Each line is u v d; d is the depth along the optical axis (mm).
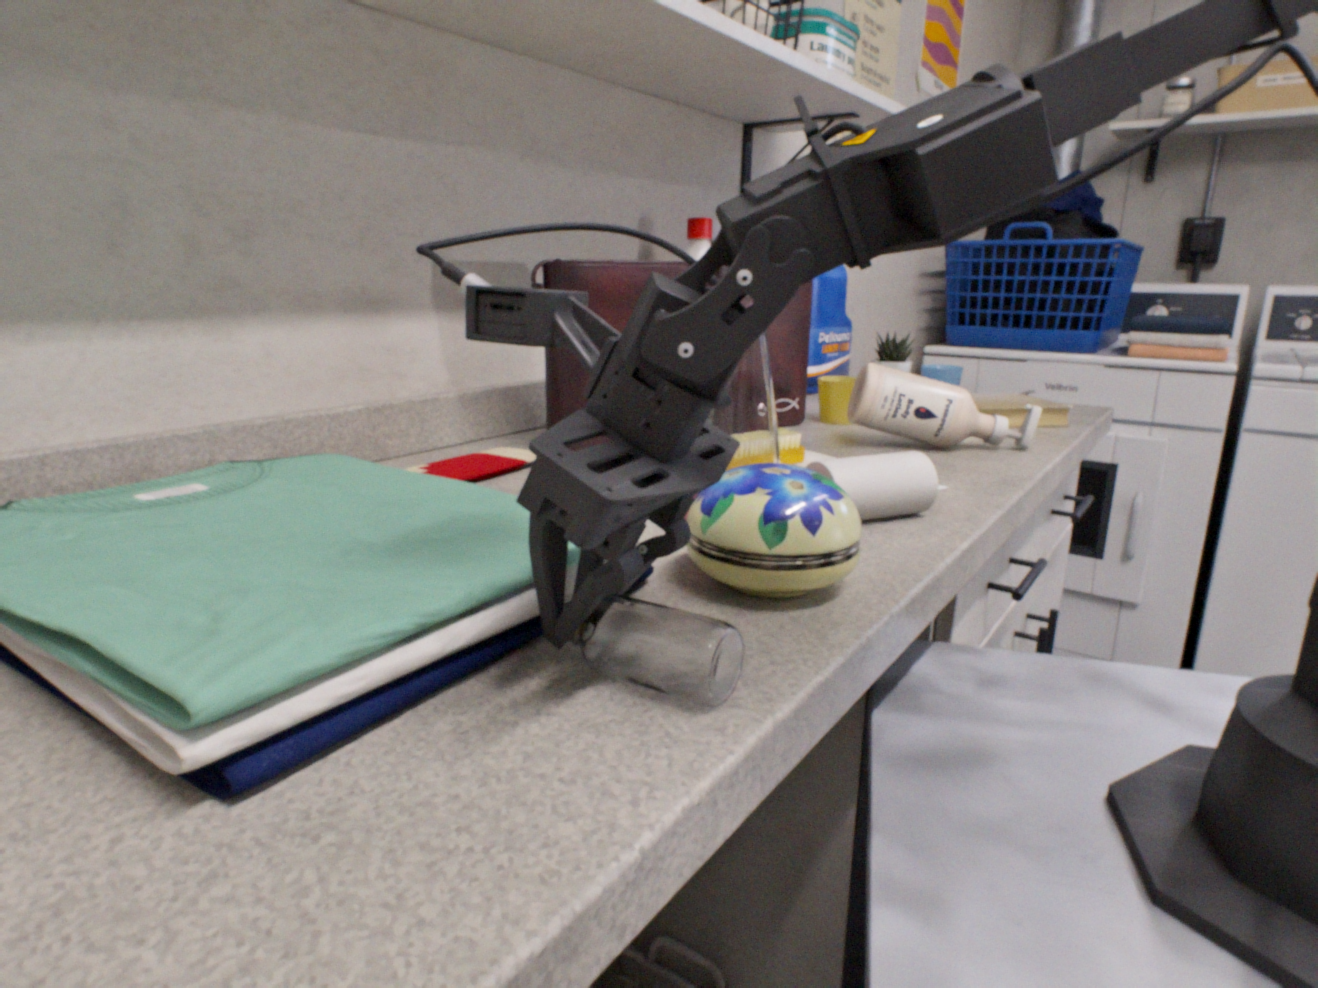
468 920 249
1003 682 600
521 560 429
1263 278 2367
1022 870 410
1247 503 1860
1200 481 1862
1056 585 1278
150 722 301
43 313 603
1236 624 1921
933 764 498
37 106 581
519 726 355
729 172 1336
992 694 582
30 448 609
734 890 967
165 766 295
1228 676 613
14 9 562
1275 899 378
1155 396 1881
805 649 432
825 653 427
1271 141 2296
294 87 729
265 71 706
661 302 329
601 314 859
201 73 665
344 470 616
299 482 578
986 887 398
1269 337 2245
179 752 285
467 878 266
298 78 730
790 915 926
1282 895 376
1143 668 624
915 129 293
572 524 311
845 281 1353
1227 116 2161
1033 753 511
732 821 340
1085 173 300
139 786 311
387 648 360
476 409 939
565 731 352
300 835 285
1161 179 2459
